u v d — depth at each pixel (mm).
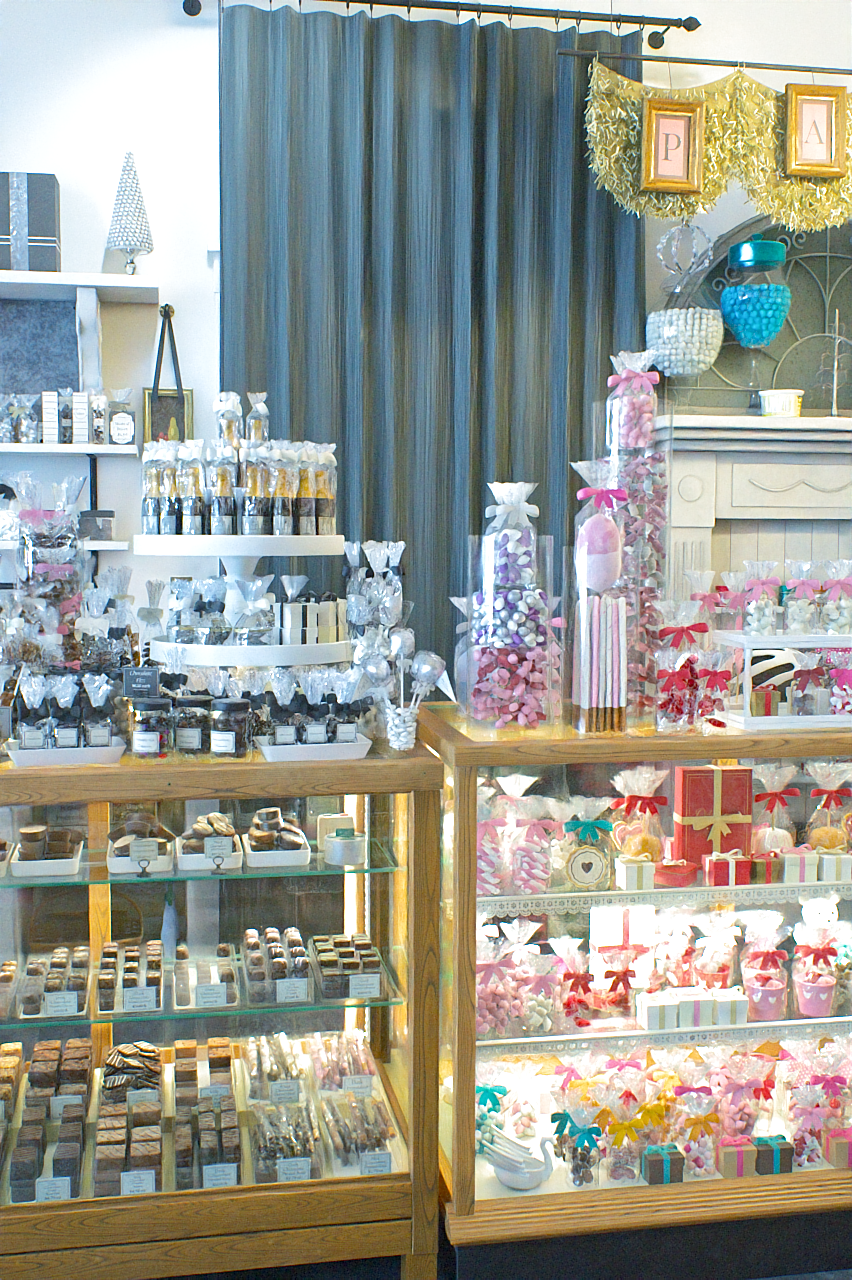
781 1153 2603
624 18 4474
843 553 4875
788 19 4713
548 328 4533
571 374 4556
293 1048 2941
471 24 4328
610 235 4529
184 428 4431
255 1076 2788
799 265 4765
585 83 4464
